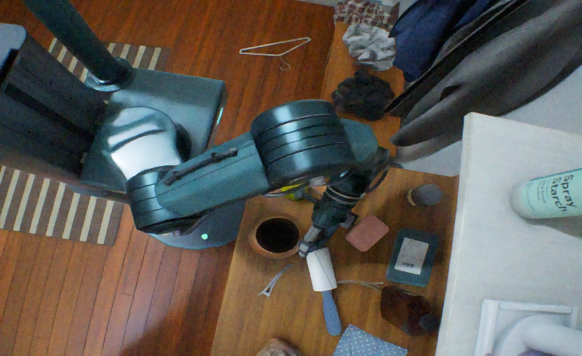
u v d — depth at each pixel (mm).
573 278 419
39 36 1782
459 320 395
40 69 439
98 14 1842
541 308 385
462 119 806
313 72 1859
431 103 822
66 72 500
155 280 1554
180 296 1547
